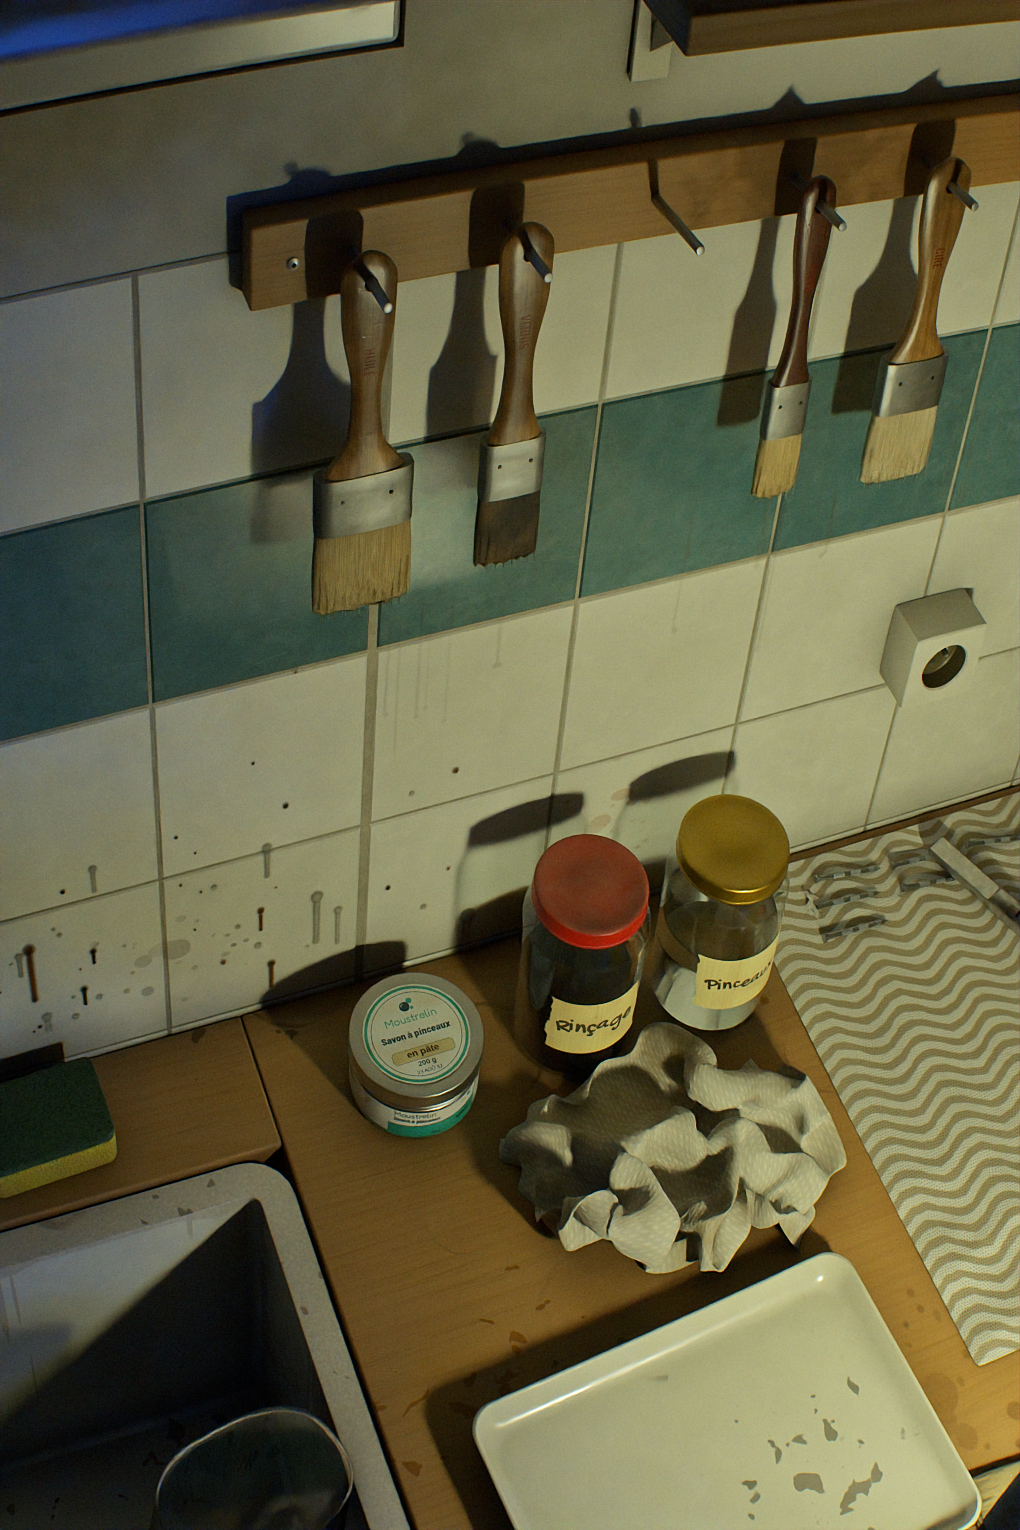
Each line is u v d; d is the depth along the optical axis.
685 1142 1.499
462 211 1.166
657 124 1.203
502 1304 1.445
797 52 1.205
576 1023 1.520
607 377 1.314
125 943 1.479
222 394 1.207
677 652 1.507
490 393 1.286
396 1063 1.502
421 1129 1.514
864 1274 1.480
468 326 1.245
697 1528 1.346
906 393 1.336
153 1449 1.619
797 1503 1.362
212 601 1.306
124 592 1.274
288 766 1.428
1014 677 1.689
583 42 1.146
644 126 1.200
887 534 1.513
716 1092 1.515
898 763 1.701
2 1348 1.494
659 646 1.496
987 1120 1.570
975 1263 1.490
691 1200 1.473
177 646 1.319
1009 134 1.281
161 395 1.191
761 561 1.480
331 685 1.394
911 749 1.696
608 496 1.381
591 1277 1.464
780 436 1.319
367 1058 1.503
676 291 1.289
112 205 1.099
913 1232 1.503
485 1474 1.364
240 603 1.317
